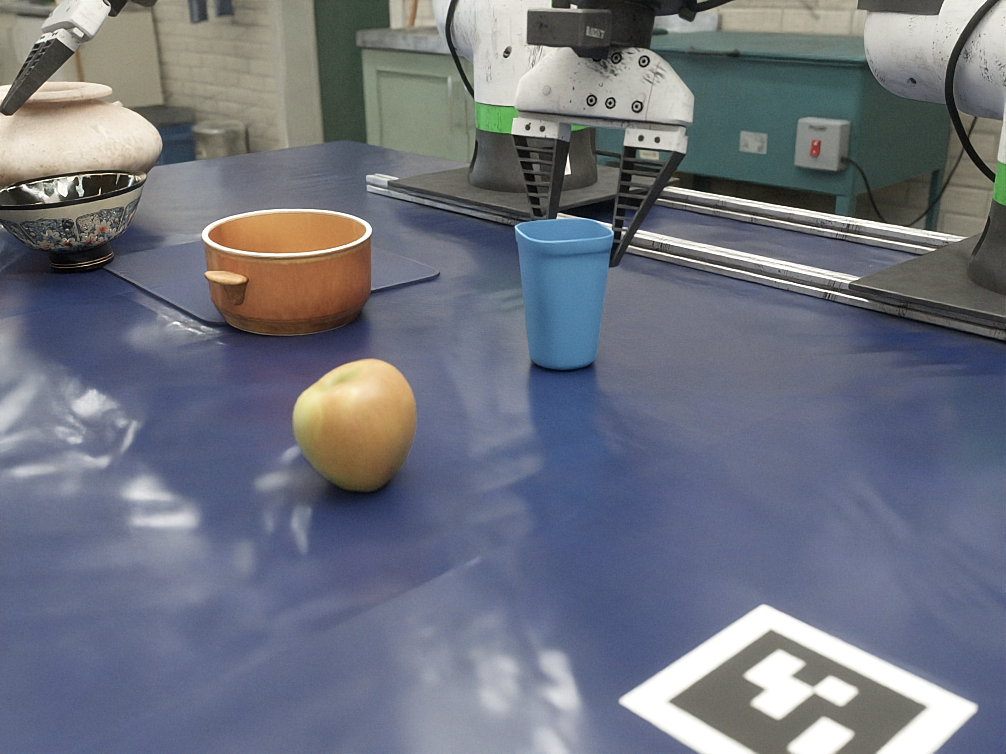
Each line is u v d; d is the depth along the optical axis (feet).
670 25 11.476
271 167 5.125
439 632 1.608
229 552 1.832
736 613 1.644
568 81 2.567
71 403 2.452
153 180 4.858
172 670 1.534
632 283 3.273
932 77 3.047
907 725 1.406
